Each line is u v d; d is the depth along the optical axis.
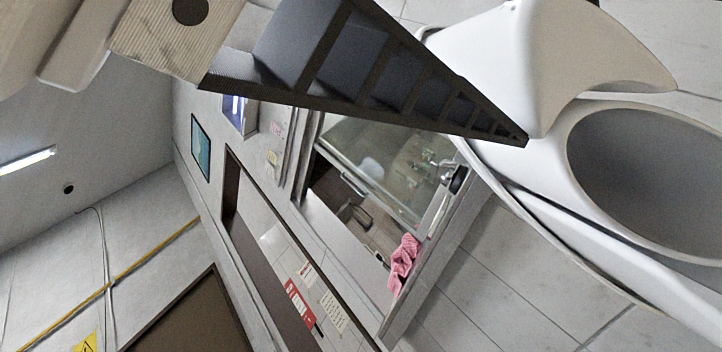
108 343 1.716
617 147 0.089
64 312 1.842
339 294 1.002
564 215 0.083
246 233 1.918
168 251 2.246
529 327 0.534
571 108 0.076
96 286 1.990
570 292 0.478
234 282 1.973
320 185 2.978
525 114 0.074
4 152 1.927
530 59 0.069
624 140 0.086
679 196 0.073
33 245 2.222
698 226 0.066
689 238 0.065
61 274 2.046
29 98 1.921
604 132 0.091
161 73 2.640
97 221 2.443
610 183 0.088
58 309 1.855
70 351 1.672
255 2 1.209
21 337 1.716
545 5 0.067
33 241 2.251
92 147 2.393
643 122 0.077
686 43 0.352
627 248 0.066
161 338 1.765
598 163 0.095
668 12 0.360
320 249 1.063
